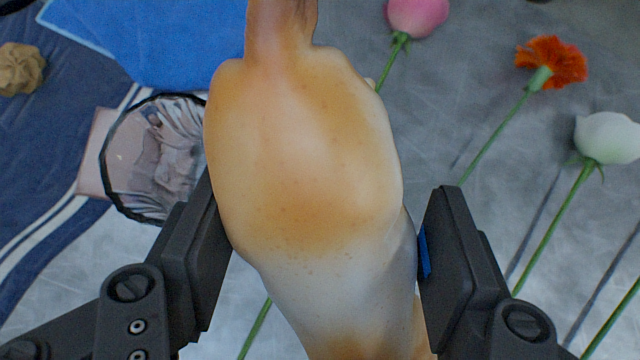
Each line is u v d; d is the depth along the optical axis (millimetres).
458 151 405
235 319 372
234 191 96
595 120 375
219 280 115
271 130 91
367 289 106
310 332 115
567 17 1442
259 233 95
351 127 91
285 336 369
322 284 102
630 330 374
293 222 92
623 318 376
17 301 371
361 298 107
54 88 412
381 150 93
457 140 407
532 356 77
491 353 77
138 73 409
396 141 407
